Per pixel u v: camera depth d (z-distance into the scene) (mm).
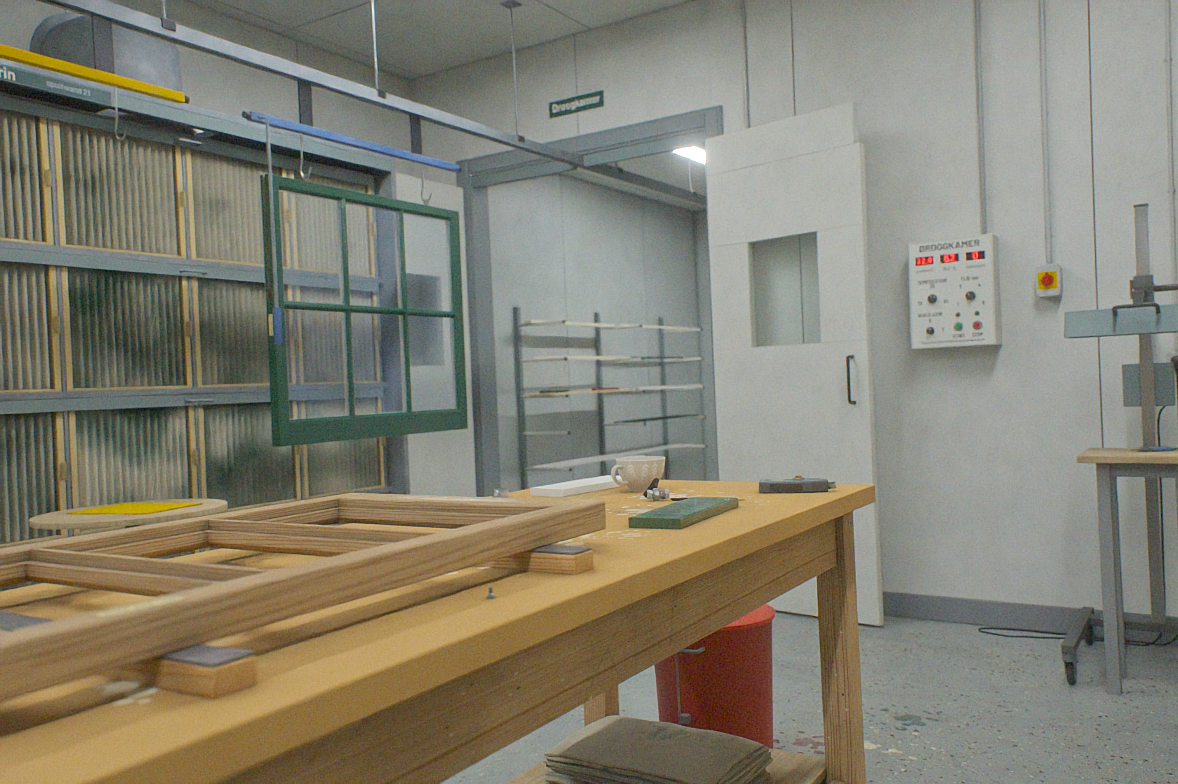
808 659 3776
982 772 2675
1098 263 3916
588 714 2533
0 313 3332
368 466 4676
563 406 7170
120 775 692
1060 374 4000
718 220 4685
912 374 4319
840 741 2167
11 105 3340
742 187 4586
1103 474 3259
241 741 775
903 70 4307
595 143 5170
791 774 2164
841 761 2167
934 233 4252
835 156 4254
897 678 3505
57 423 3440
